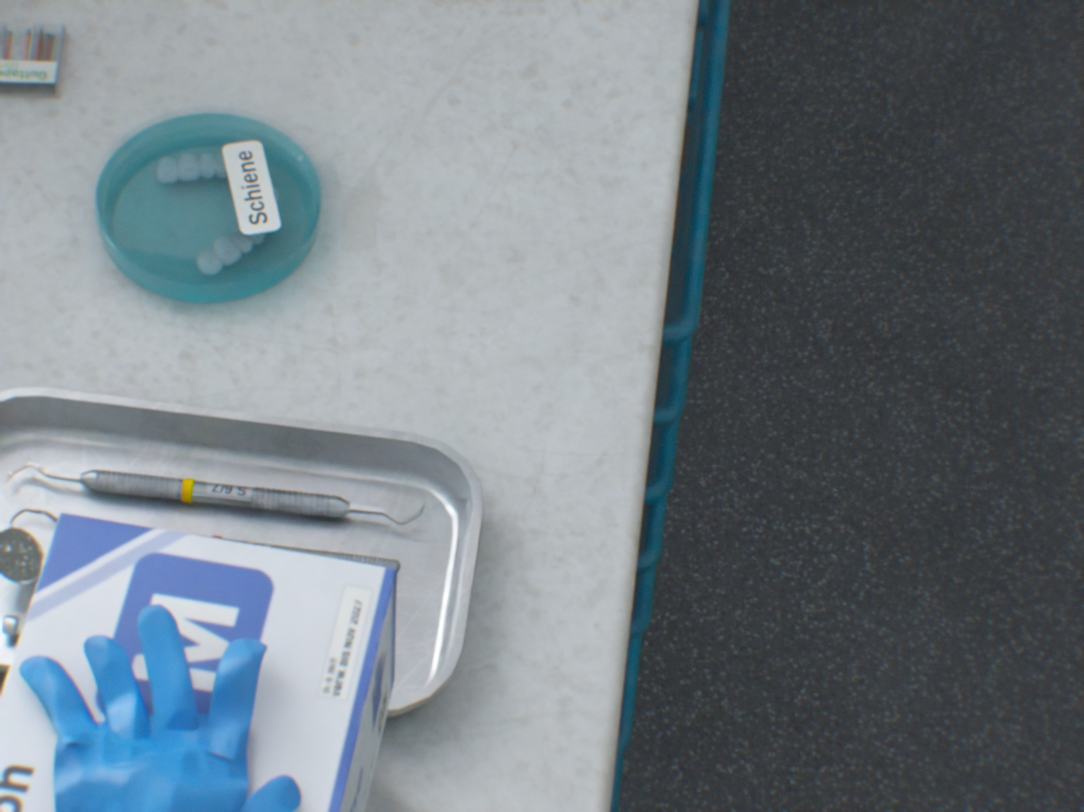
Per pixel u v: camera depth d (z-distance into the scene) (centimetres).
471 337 120.8
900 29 251.0
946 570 217.0
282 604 94.9
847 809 204.4
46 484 115.3
